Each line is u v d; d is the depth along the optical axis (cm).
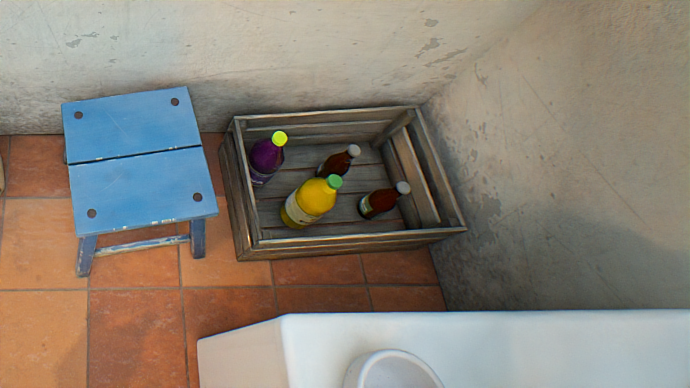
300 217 139.9
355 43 120.7
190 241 136.4
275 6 107.8
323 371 60.0
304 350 61.1
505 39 118.4
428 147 136.9
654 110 86.2
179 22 112.5
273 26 114.2
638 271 89.2
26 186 157.7
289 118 142.4
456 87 135.4
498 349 61.0
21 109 150.0
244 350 83.0
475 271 129.2
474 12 110.4
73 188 115.0
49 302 141.6
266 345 71.1
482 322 62.4
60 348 136.0
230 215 150.7
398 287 142.9
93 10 108.3
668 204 84.2
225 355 97.2
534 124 110.6
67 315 139.9
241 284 143.5
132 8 107.8
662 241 85.2
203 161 118.0
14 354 135.4
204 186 115.1
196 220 121.3
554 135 105.7
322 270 145.2
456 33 117.4
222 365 100.0
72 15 109.8
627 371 59.8
